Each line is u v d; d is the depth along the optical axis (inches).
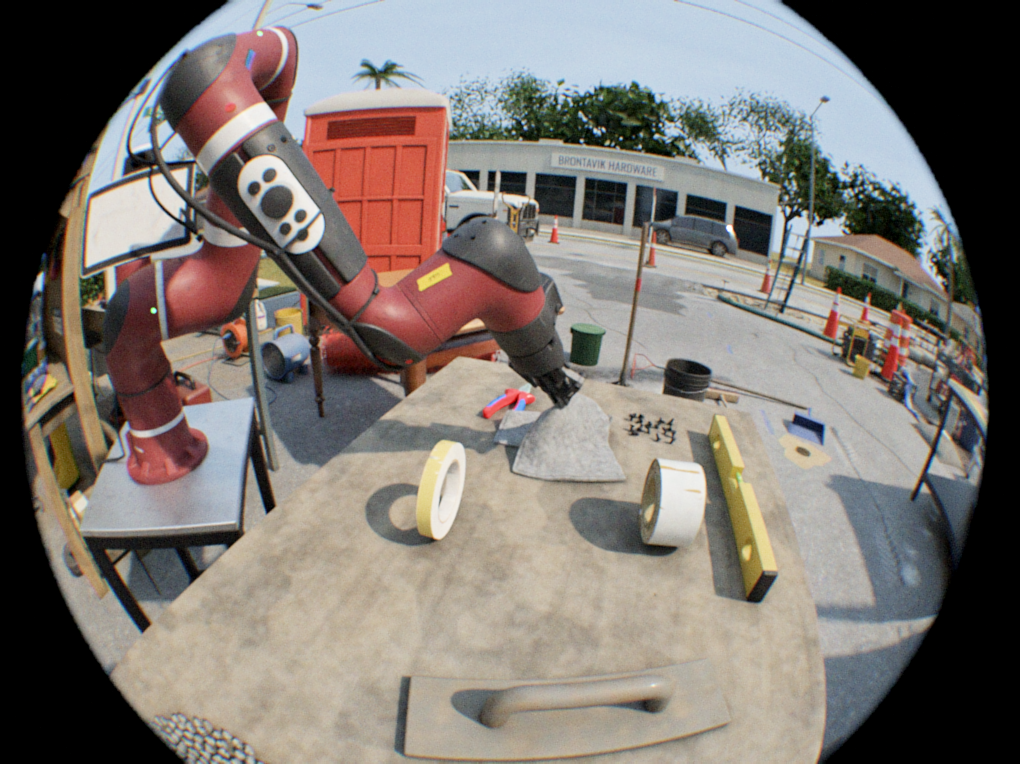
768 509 24.27
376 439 29.35
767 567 16.95
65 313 29.23
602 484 26.54
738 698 12.47
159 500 22.25
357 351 112.20
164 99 8.51
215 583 15.90
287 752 9.44
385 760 10.28
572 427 28.82
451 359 64.79
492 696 11.58
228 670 11.95
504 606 17.67
